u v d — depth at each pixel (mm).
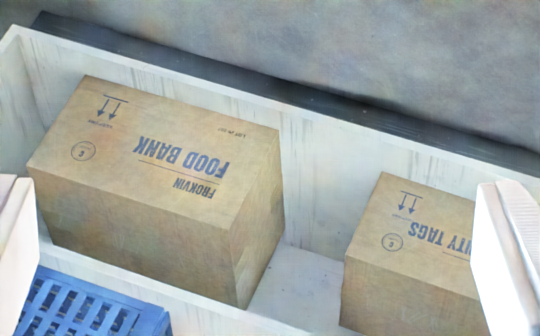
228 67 2148
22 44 2167
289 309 2258
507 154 2010
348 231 2223
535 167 1992
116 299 1867
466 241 1952
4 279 130
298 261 2321
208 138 2057
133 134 2070
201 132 2066
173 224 1999
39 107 2313
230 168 2015
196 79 2067
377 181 2023
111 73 2128
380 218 1978
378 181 2023
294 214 2251
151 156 2039
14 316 136
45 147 2063
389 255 1936
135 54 2174
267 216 2148
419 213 1984
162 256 2099
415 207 1991
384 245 1947
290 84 2119
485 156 2009
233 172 2010
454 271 1918
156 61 2162
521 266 127
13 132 2249
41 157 2050
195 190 1991
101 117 2097
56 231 2187
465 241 1952
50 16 2240
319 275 2301
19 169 2318
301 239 2310
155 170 2021
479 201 145
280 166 2136
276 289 2285
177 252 2069
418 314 1991
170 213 1974
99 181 2012
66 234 2181
